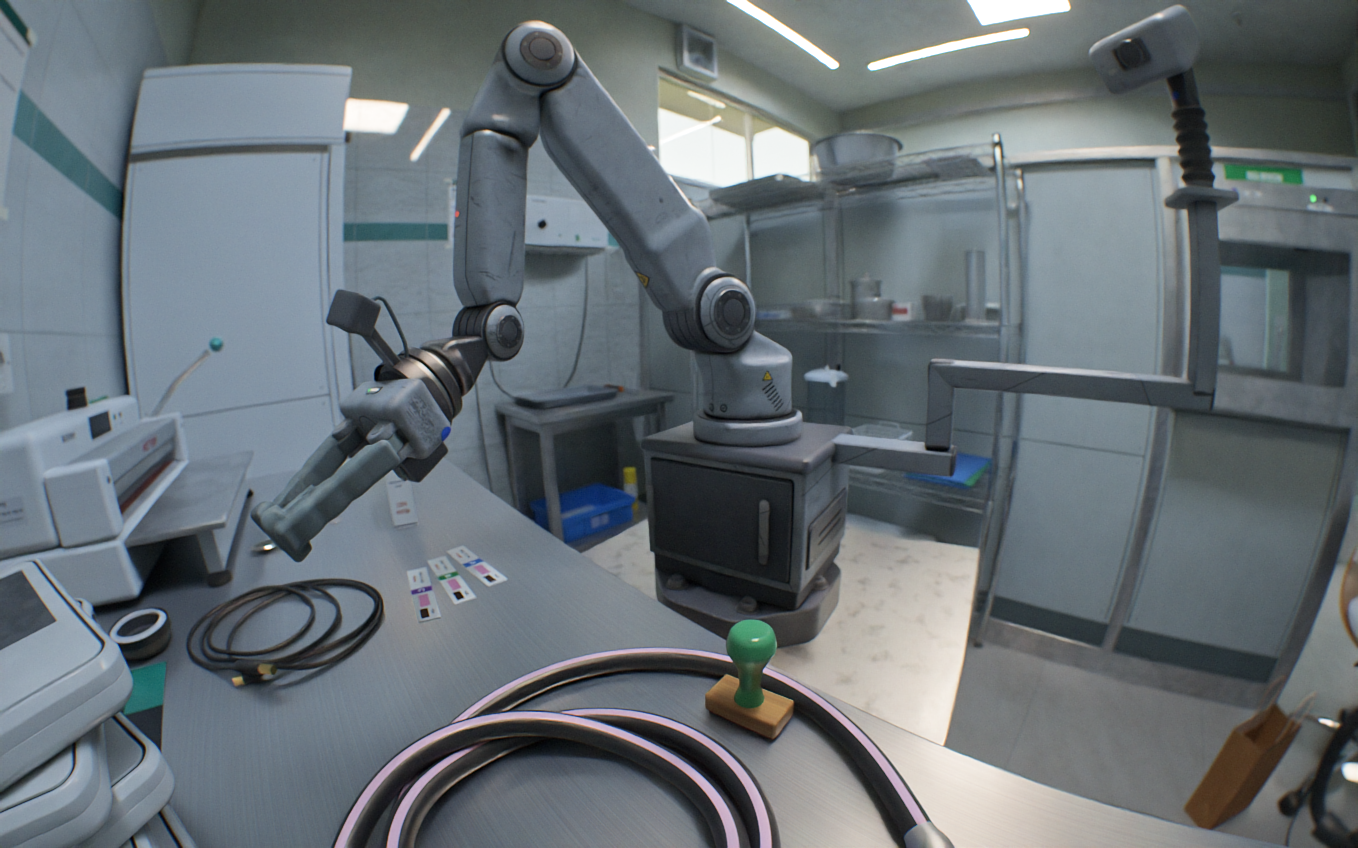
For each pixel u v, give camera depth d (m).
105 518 0.251
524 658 0.310
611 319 2.473
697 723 0.251
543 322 2.213
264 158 0.891
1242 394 0.712
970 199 1.305
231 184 0.845
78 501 0.230
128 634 0.223
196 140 0.749
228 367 0.913
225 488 0.437
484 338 0.359
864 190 1.570
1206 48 1.432
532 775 0.210
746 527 0.485
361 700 0.247
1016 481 1.327
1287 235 0.550
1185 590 0.912
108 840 0.054
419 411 0.285
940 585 0.570
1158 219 0.893
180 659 0.232
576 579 0.425
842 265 1.692
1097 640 1.125
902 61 2.774
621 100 2.329
